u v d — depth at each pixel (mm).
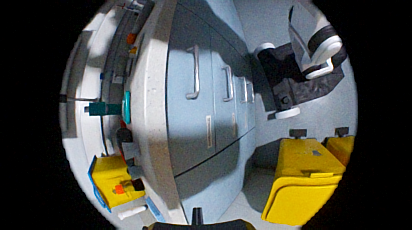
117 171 248
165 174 153
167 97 192
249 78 680
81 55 224
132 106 219
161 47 155
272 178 609
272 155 748
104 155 352
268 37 712
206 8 308
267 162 773
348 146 170
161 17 144
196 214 88
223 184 353
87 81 285
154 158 142
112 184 208
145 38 174
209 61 306
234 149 430
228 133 385
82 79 267
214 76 324
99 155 325
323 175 138
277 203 214
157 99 155
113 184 211
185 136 223
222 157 347
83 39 197
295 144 490
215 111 320
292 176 218
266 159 782
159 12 138
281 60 552
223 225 56
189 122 235
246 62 664
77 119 248
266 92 791
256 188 547
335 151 260
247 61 692
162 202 142
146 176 189
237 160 461
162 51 158
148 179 180
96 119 341
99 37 283
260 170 753
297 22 147
